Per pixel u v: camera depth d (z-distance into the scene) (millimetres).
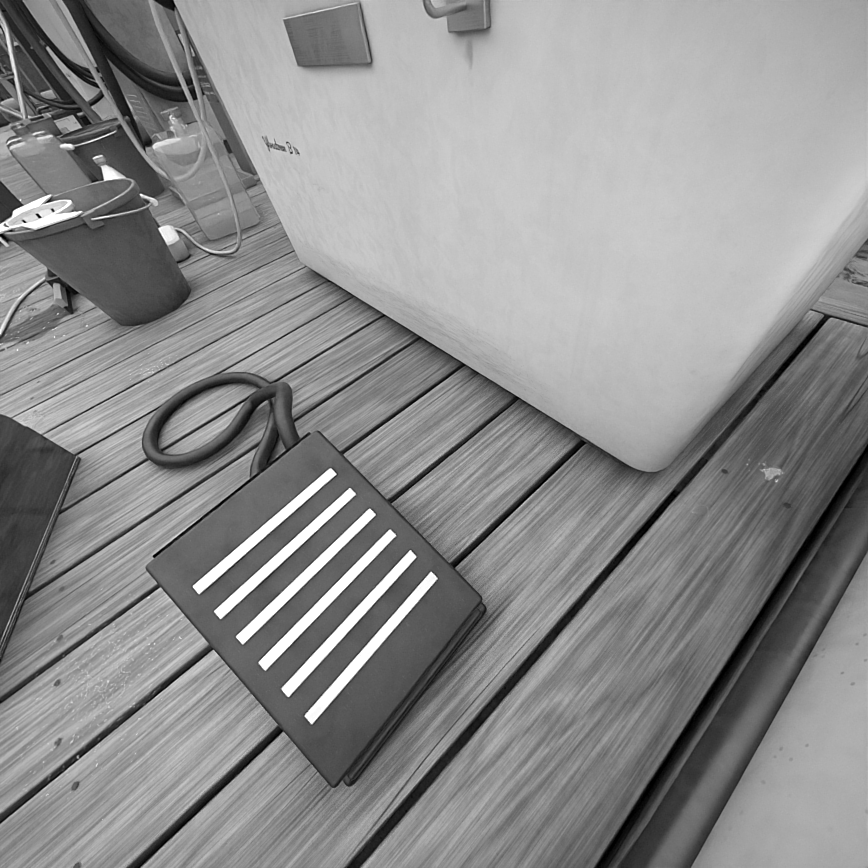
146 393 754
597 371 390
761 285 239
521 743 332
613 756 317
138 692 408
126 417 716
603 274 315
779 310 257
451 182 382
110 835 337
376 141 432
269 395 590
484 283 442
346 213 597
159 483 595
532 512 466
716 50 189
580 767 316
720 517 426
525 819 303
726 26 181
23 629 476
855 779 140
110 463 642
